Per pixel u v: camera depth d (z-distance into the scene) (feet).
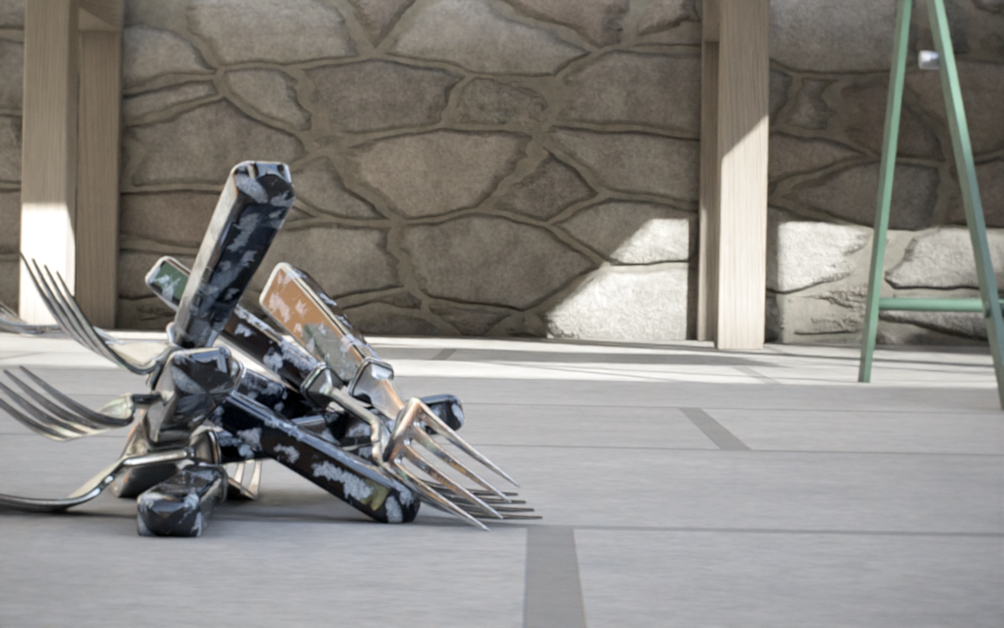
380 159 11.284
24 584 2.164
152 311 11.308
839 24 11.244
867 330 6.851
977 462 3.892
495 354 8.769
